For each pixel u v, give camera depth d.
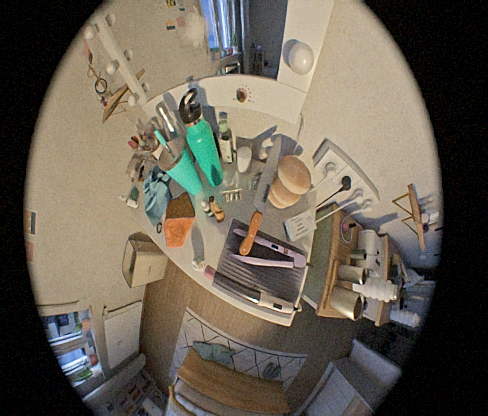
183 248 0.328
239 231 0.288
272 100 0.159
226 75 0.146
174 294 0.956
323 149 0.189
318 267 0.318
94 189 0.263
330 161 0.182
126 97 0.211
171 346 0.751
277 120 0.225
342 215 0.284
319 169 0.228
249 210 0.337
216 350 0.700
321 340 0.575
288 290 0.256
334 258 0.252
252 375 0.590
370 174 0.115
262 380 0.534
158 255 0.879
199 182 0.345
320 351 0.519
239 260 0.271
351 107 0.071
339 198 0.285
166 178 0.395
